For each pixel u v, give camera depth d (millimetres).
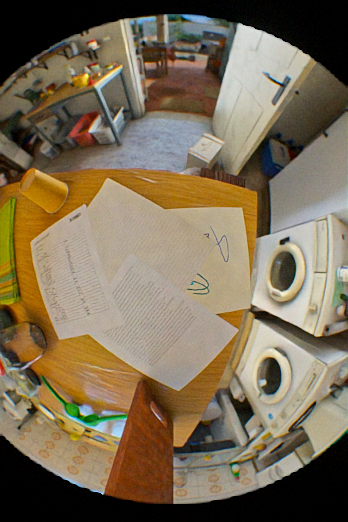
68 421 458
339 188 351
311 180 555
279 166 1065
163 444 146
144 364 270
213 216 281
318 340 559
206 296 275
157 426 183
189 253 277
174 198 283
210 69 1423
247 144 754
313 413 231
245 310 1237
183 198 283
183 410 264
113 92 848
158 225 279
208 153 1002
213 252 278
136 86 822
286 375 494
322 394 247
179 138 1302
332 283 401
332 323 372
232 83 539
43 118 608
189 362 270
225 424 747
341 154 263
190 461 359
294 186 734
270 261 920
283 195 876
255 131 611
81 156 1299
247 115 605
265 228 1193
